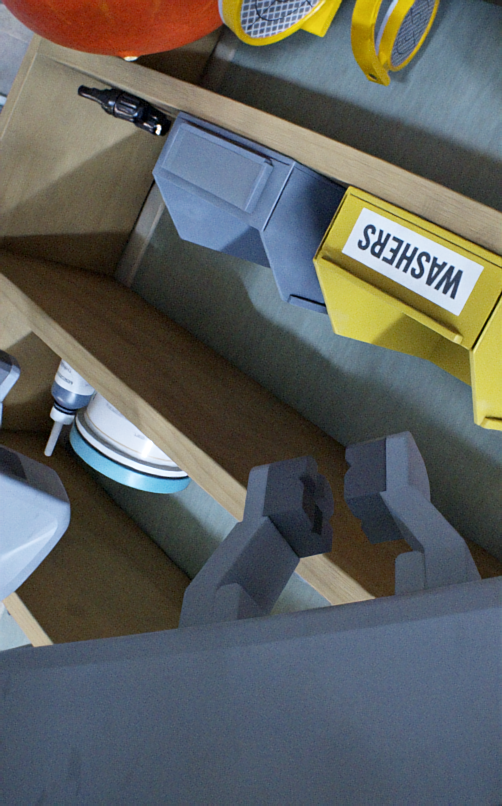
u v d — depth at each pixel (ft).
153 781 0.398
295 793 0.362
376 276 1.168
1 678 0.494
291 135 1.291
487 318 1.053
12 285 1.774
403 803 0.338
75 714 0.449
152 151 2.236
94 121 2.040
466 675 0.369
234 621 0.458
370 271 1.175
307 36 1.997
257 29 1.036
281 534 0.558
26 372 2.331
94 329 1.744
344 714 0.381
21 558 1.213
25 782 0.429
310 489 0.568
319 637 0.419
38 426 2.479
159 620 1.855
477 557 1.538
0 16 6.526
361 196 1.194
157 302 2.275
